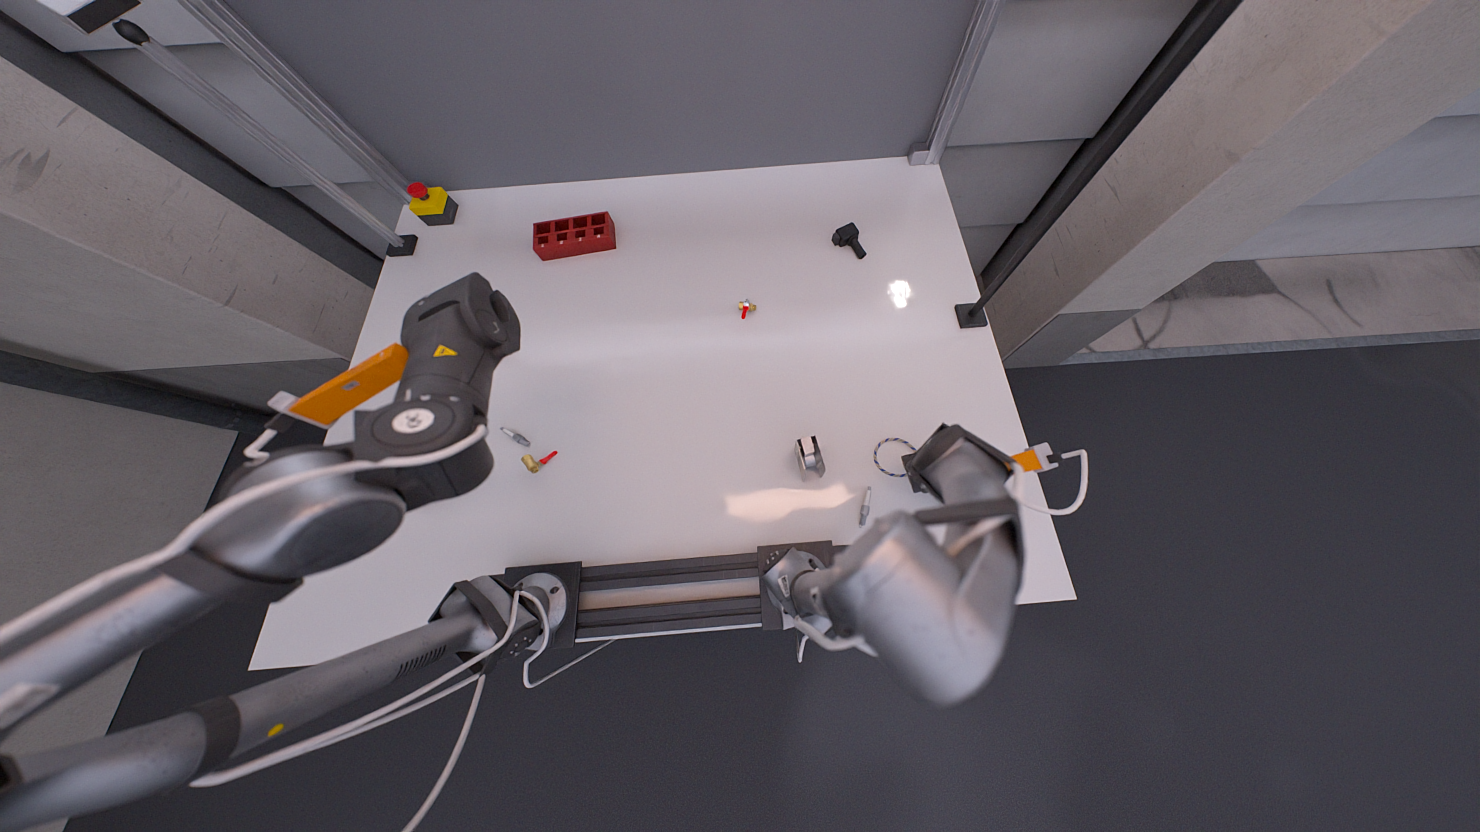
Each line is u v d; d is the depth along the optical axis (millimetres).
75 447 1206
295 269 1113
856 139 940
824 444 734
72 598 180
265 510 222
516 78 768
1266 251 1708
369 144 858
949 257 880
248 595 219
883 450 728
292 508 223
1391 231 1632
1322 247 1705
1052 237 1221
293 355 1195
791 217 930
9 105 701
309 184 1110
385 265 905
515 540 686
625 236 920
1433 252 1758
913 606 164
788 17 712
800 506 696
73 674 185
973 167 1207
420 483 285
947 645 159
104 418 1261
